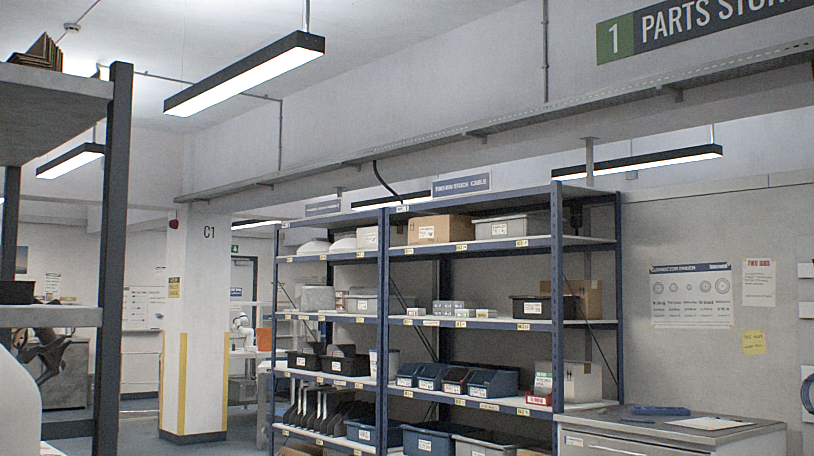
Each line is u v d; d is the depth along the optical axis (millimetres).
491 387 3768
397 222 5148
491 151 4428
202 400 7503
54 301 2613
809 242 3071
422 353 4938
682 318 3507
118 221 1313
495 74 4347
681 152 5238
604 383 3825
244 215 8187
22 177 6703
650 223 3681
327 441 4787
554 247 3457
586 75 3835
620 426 3015
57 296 10054
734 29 3228
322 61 5307
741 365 3277
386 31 4703
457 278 4726
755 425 2978
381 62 5224
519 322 3599
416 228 4340
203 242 7626
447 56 4686
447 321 3990
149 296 10837
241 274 11798
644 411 3254
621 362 3698
